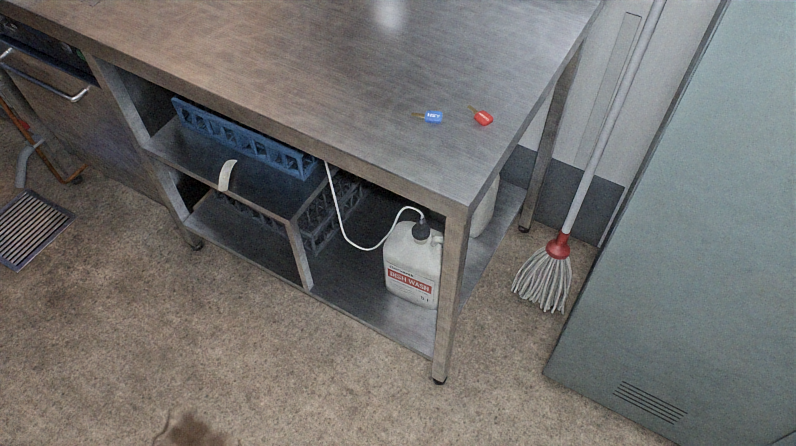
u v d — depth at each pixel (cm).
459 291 129.8
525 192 191.0
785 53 71.8
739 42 73.7
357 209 187.7
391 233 157.8
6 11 133.3
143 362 177.3
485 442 163.3
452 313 134.1
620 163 167.3
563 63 119.4
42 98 173.3
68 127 180.1
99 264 196.8
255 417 167.7
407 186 101.7
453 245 112.1
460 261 116.3
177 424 166.8
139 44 121.3
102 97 150.4
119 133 162.3
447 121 108.2
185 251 199.5
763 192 87.7
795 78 73.4
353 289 171.4
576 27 123.2
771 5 68.8
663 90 143.7
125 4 129.0
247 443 163.7
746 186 88.4
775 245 93.6
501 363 176.2
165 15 126.6
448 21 124.7
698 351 124.0
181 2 129.2
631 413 159.1
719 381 127.9
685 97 82.9
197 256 198.3
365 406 169.2
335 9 127.3
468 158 103.1
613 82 148.9
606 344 140.4
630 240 110.0
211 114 149.0
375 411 168.4
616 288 122.7
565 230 165.5
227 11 127.3
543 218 202.2
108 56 123.7
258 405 169.6
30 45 155.0
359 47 120.2
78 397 171.4
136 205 210.6
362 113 109.5
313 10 127.2
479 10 126.7
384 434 164.8
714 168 89.0
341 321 184.4
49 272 195.2
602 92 152.8
